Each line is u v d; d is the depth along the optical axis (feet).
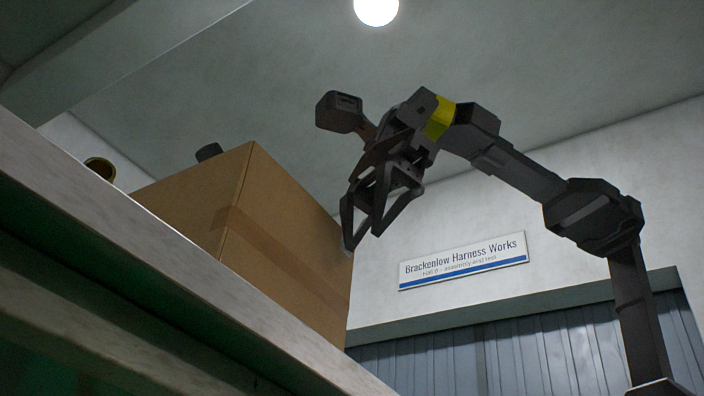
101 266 1.047
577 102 11.448
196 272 1.089
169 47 10.057
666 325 9.768
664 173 10.477
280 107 12.229
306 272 1.819
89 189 0.934
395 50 10.801
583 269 10.218
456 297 11.373
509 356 11.000
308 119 12.437
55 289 1.012
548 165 12.107
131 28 9.811
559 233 2.573
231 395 1.309
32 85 11.093
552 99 11.437
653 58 10.494
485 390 10.812
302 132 12.778
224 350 1.319
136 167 14.223
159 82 11.989
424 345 12.224
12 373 1.560
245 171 1.700
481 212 12.354
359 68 11.208
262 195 1.731
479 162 2.349
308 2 10.159
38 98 11.359
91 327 1.051
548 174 2.387
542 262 10.765
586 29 10.129
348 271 2.072
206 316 1.181
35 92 11.235
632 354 2.177
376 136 2.025
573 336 10.542
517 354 10.899
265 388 1.416
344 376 1.443
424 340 12.299
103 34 9.967
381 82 11.438
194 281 1.078
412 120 2.086
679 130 10.848
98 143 13.428
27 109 11.637
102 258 1.023
